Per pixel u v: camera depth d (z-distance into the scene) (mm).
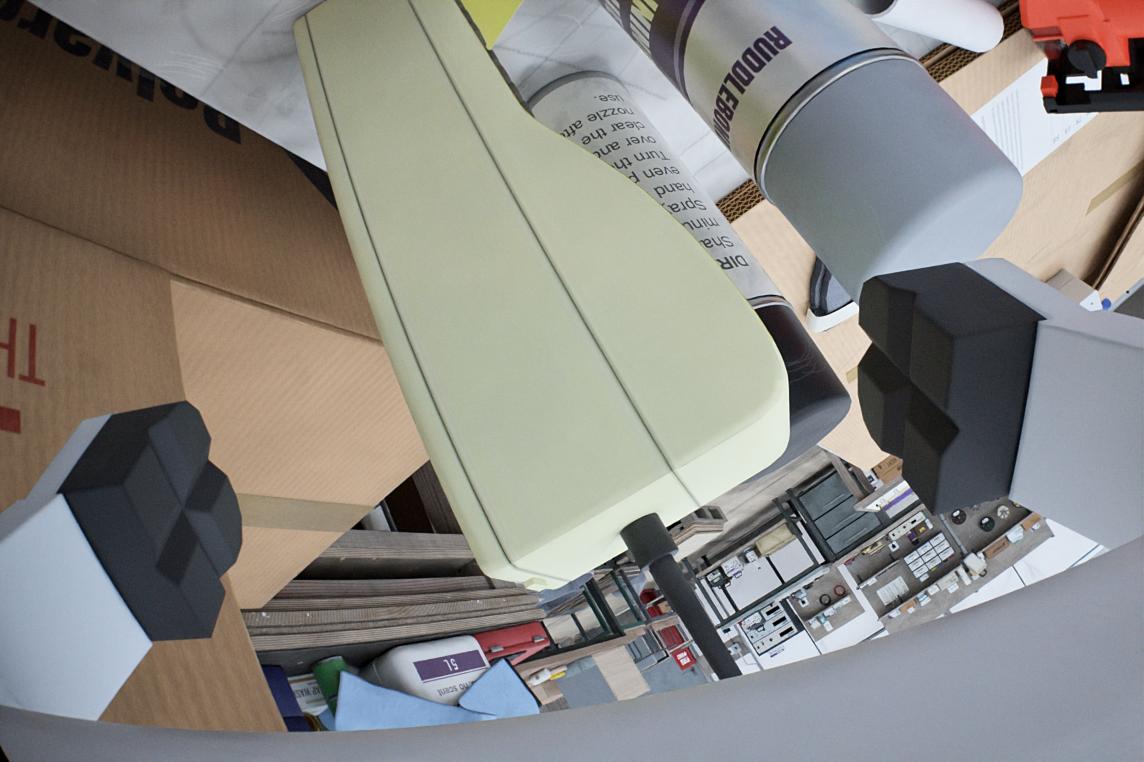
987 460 60
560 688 3771
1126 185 1009
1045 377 55
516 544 143
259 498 455
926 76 189
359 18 215
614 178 172
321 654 773
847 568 7327
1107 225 1161
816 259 613
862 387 73
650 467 146
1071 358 53
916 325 59
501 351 159
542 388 155
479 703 943
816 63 186
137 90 296
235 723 165
